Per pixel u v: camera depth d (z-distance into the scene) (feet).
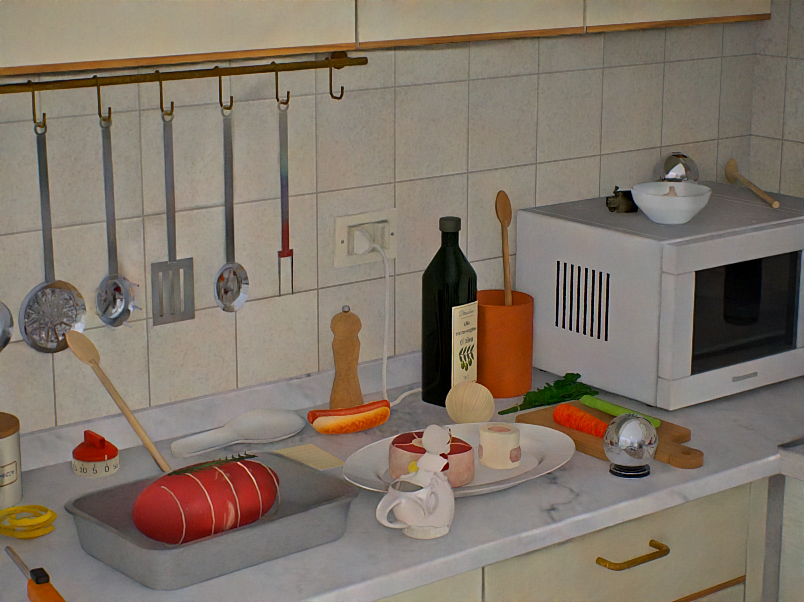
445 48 8.827
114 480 7.595
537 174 9.400
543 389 8.770
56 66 6.287
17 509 7.059
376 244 8.522
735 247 8.504
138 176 7.853
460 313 8.528
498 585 7.036
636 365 8.571
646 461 7.519
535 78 9.254
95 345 7.884
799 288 8.888
